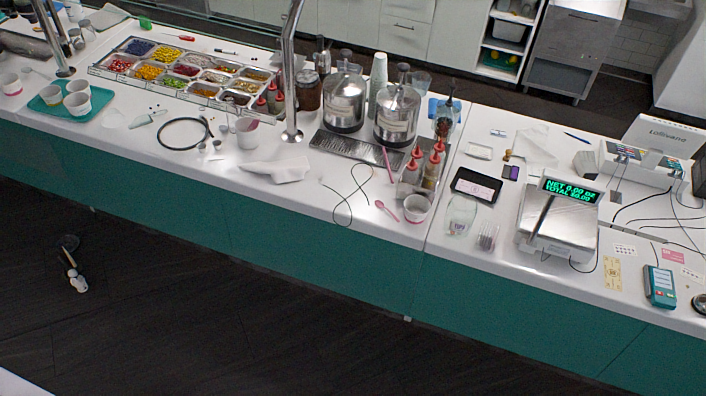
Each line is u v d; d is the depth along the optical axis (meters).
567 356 2.379
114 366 2.478
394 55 4.318
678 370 2.164
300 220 2.355
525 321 2.299
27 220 3.045
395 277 2.412
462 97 4.039
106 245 2.951
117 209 2.914
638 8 3.576
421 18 3.920
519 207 2.031
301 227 2.392
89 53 2.709
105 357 2.505
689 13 3.476
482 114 2.501
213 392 2.418
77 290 2.746
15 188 3.209
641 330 2.064
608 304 1.858
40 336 2.560
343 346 2.605
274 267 2.746
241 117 2.245
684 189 2.165
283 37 1.938
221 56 2.735
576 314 2.138
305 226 2.374
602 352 2.262
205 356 2.535
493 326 2.416
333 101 2.217
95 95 2.468
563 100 4.077
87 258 2.886
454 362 2.573
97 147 2.319
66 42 2.611
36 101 2.414
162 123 2.355
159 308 2.699
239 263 2.895
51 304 2.682
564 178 1.632
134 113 2.394
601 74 4.352
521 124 2.464
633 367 2.261
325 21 4.235
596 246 1.987
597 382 2.483
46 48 2.719
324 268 2.576
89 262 2.869
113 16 2.939
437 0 3.773
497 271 1.946
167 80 2.601
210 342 2.586
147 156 2.227
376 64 2.215
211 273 2.859
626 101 4.111
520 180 2.210
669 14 3.529
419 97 2.204
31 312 2.645
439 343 2.638
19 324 2.597
